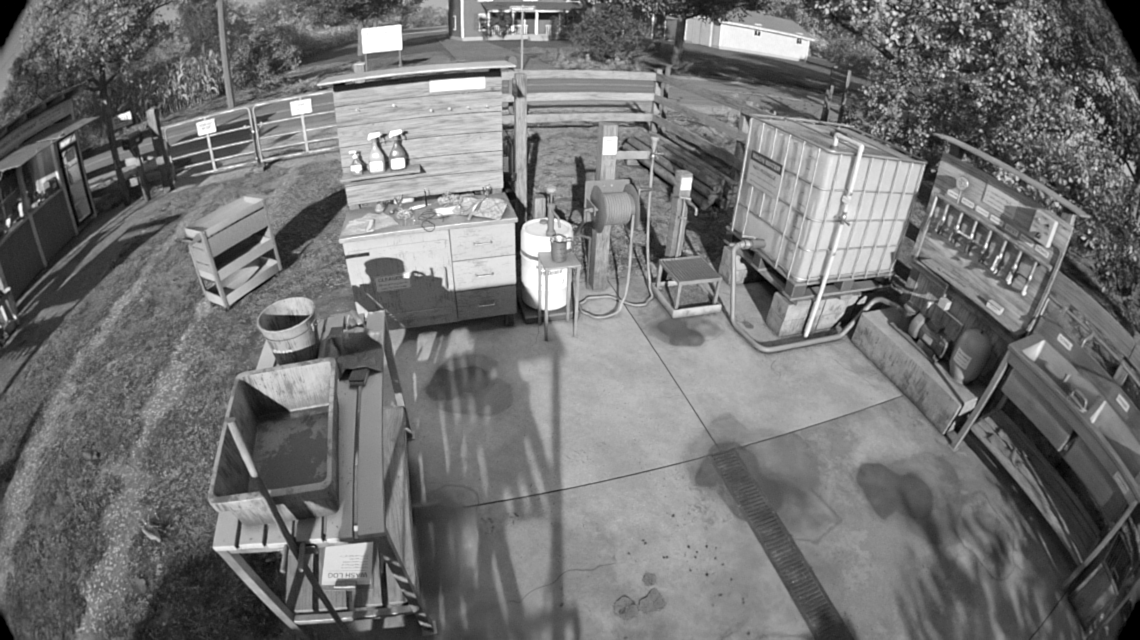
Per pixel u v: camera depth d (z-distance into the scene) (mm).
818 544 2163
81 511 1873
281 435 1574
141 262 4431
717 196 5453
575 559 2140
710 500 2418
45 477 1978
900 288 4382
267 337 1726
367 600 1656
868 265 3436
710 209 5681
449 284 3243
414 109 2937
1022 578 1756
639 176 6520
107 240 5066
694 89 6824
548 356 3349
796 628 1807
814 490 2445
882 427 2821
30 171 4790
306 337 1794
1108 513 1360
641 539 2233
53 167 4575
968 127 5977
